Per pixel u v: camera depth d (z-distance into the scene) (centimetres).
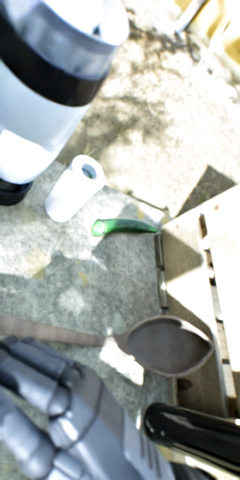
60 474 9.0
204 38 291.6
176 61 249.0
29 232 28.2
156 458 10.8
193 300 30.0
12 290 25.3
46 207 29.6
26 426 9.4
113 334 29.7
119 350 28.2
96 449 9.3
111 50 13.0
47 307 26.6
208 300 28.4
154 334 28.1
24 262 26.8
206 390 26.7
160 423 26.2
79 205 27.1
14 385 10.5
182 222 33.7
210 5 265.2
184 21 265.5
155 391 30.3
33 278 26.8
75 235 31.2
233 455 19.6
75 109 15.8
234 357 24.7
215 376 26.1
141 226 34.7
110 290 31.3
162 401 30.3
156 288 35.5
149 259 36.5
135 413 28.1
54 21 11.3
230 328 25.5
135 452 10.1
